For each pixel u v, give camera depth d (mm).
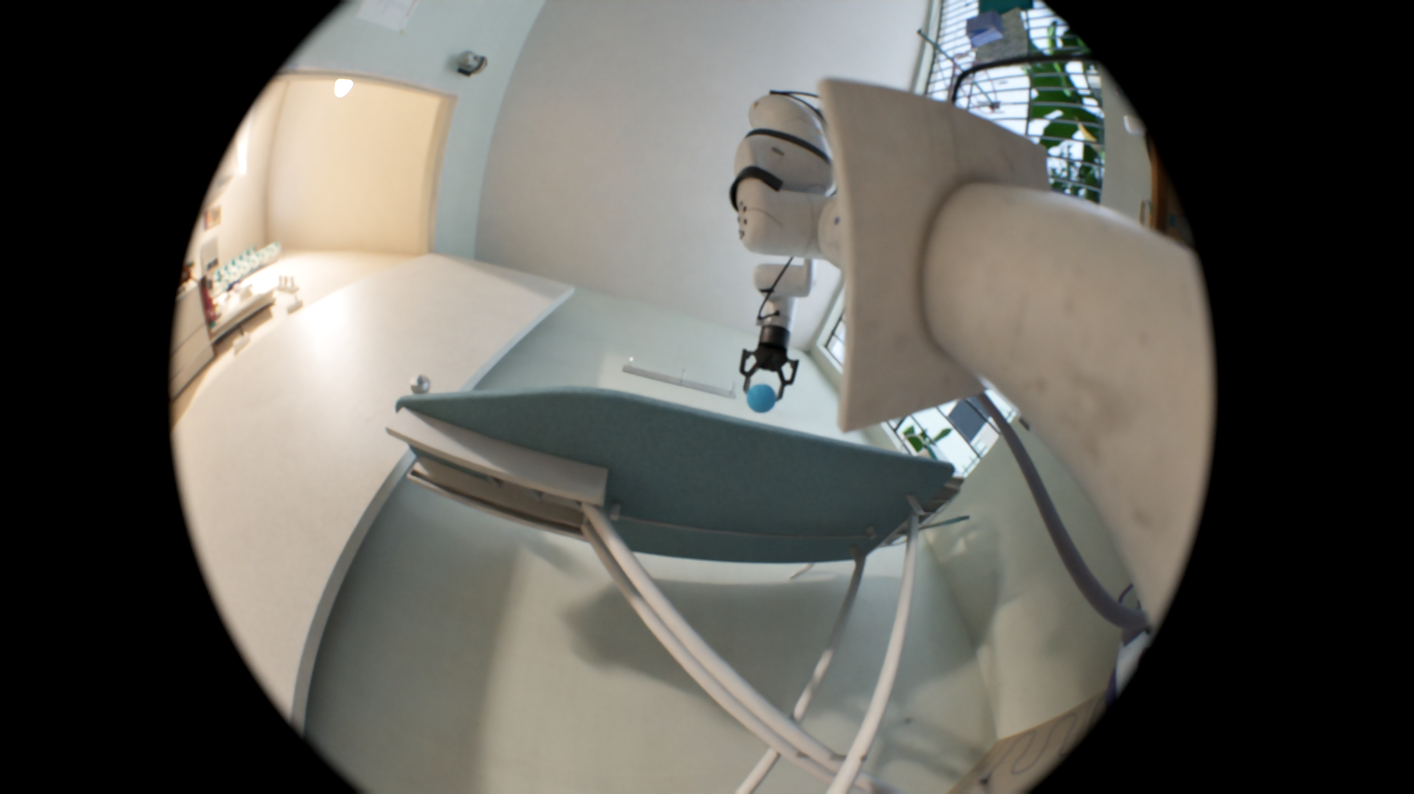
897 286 135
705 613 508
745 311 1971
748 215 327
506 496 404
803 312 1977
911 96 73
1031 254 56
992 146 75
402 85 357
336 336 463
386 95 687
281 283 595
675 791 172
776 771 215
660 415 341
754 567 632
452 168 1010
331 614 147
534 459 357
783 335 648
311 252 1165
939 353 158
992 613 433
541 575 470
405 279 854
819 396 1555
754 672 410
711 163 1430
